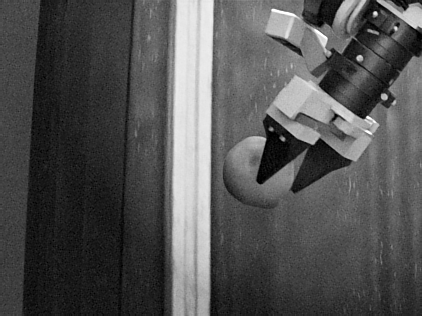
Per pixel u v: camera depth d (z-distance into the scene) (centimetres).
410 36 87.5
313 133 84.3
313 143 85.6
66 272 70.0
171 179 46.5
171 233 45.8
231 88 148.8
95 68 56.0
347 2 89.3
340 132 93.2
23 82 149.0
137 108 141.5
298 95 81.7
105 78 54.6
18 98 148.1
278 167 85.3
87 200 54.6
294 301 143.6
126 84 51.5
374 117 157.1
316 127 152.4
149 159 140.5
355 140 93.0
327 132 94.2
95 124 54.9
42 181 105.8
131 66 47.1
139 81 142.7
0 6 150.4
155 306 135.7
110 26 54.9
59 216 73.1
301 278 145.1
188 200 46.9
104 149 53.5
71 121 72.5
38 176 117.0
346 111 87.0
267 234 144.7
